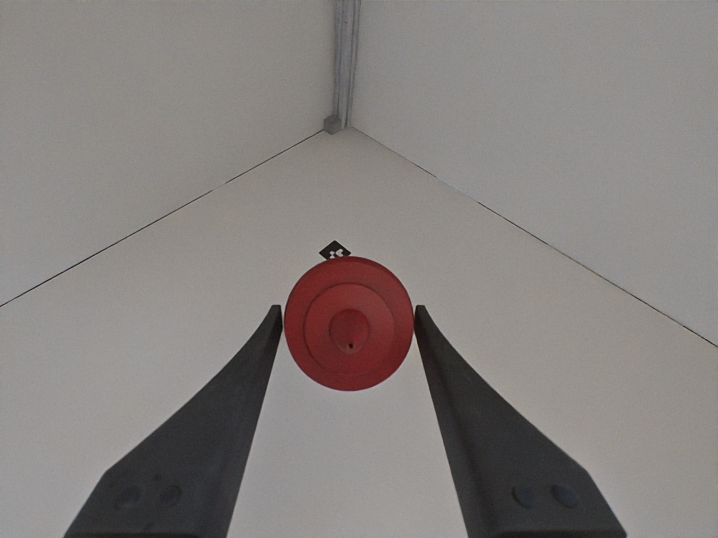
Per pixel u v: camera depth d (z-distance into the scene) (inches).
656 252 19.56
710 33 13.62
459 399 3.70
